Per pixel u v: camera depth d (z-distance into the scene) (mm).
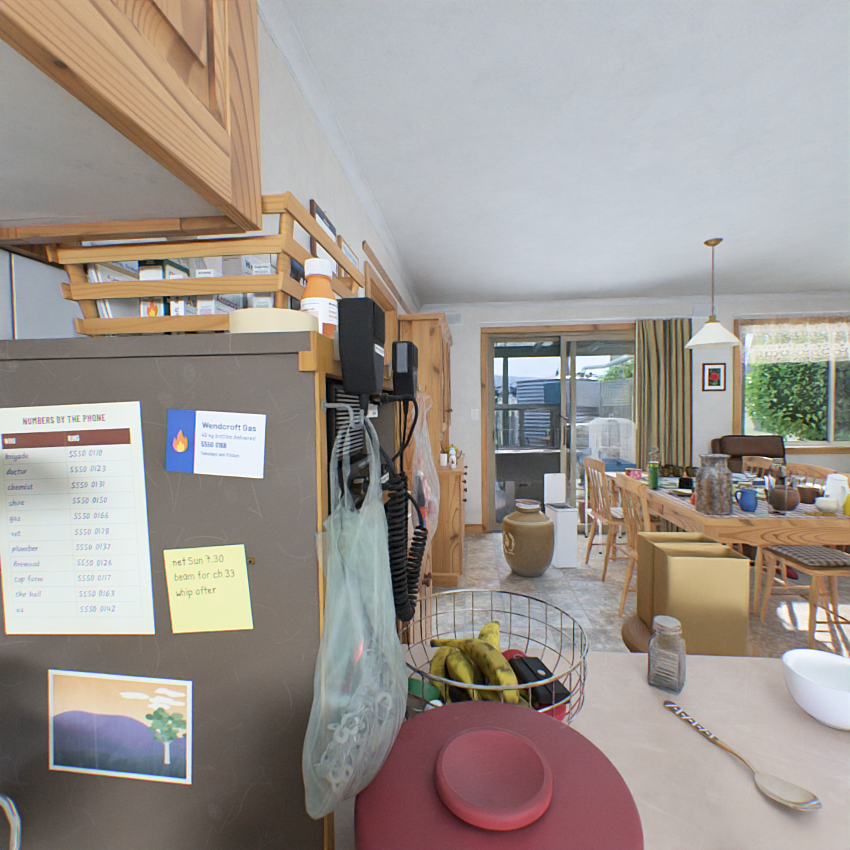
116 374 407
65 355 405
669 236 2912
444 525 3357
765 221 2692
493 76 1491
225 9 407
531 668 628
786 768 536
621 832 345
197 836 416
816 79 1521
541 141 1857
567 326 4645
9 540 422
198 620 407
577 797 376
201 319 530
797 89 1569
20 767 430
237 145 423
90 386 410
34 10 226
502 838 340
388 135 1805
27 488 418
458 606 3022
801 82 1535
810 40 1358
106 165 367
